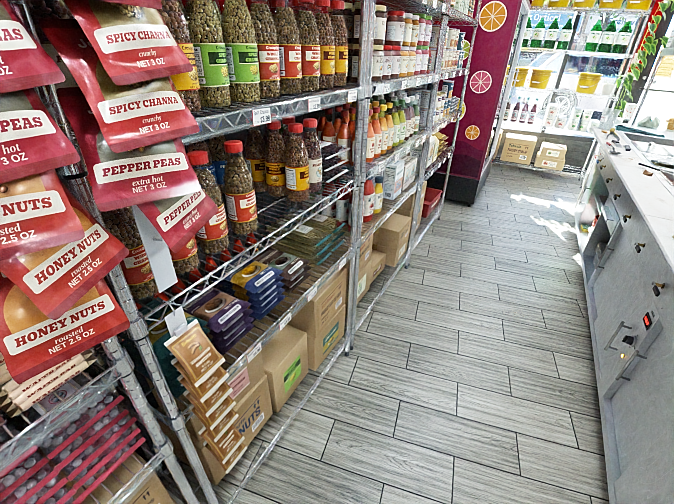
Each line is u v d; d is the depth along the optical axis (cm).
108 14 33.4
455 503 116.6
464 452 132.1
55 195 33.1
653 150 191.8
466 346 180.3
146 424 65.2
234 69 66.1
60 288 35.7
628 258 163.7
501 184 398.6
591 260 233.0
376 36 113.6
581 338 186.7
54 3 38.3
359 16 104.1
